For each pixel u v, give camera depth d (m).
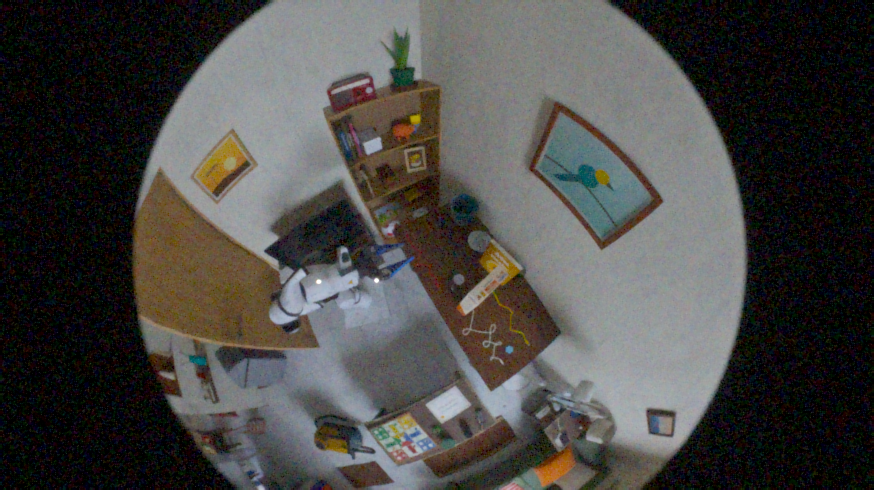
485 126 0.736
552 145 0.499
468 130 0.856
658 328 0.317
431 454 0.866
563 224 0.656
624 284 0.462
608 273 0.526
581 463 0.576
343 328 1.645
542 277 0.946
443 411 1.033
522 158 0.671
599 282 0.583
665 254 0.268
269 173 0.801
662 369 0.267
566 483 0.450
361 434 1.186
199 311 0.365
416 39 0.566
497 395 1.405
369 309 1.173
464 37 0.411
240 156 0.548
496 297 1.051
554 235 0.733
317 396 1.315
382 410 1.267
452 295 1.059
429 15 0.374
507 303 1.040
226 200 0.651
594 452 0.564
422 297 1.798
